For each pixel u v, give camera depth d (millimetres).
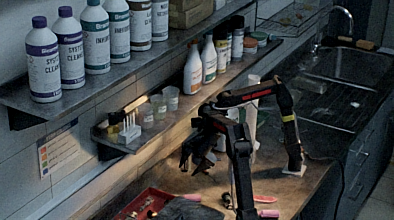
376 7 5540
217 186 2762
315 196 3493
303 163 2949
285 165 2929
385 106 3825
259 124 3219
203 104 2672
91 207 2418
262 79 3577
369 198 4243
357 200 3829
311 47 4001
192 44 2529
